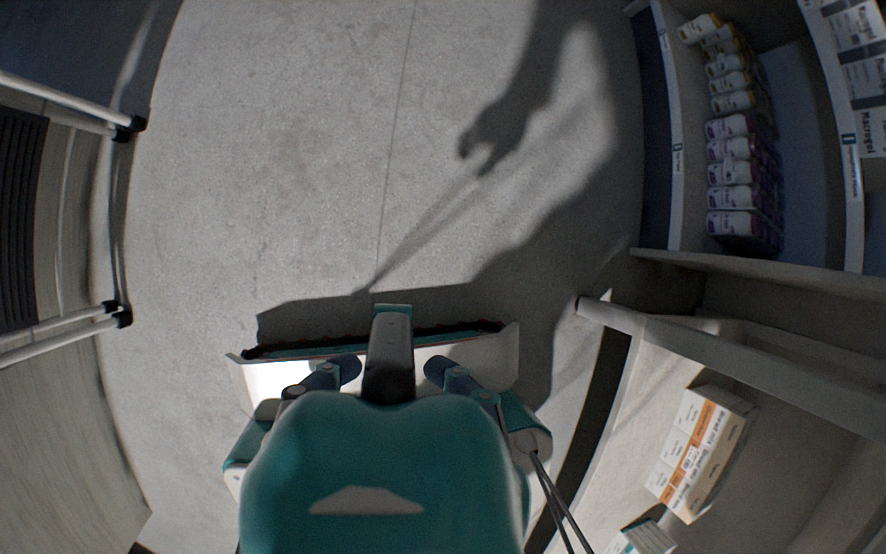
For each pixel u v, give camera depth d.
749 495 0.352
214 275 0.468
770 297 0.463
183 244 0.448
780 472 0.289
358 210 0.501
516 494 0.057
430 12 0.465
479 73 0.501
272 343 0.494
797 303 0.372
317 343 0.506
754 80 0.363
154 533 0.492
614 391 0.668
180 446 0.489
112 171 0.388
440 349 0.419
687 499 0.364
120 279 0.424
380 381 0.072
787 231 0.404
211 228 0.456
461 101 0.504
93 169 0.369
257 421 0.383
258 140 0.451
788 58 0.258
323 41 0.442
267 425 0.375
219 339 0.484
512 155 0.535
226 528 0.535
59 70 0.266
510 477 0.057
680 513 0.365
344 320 0.522
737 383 0.529
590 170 0.569
